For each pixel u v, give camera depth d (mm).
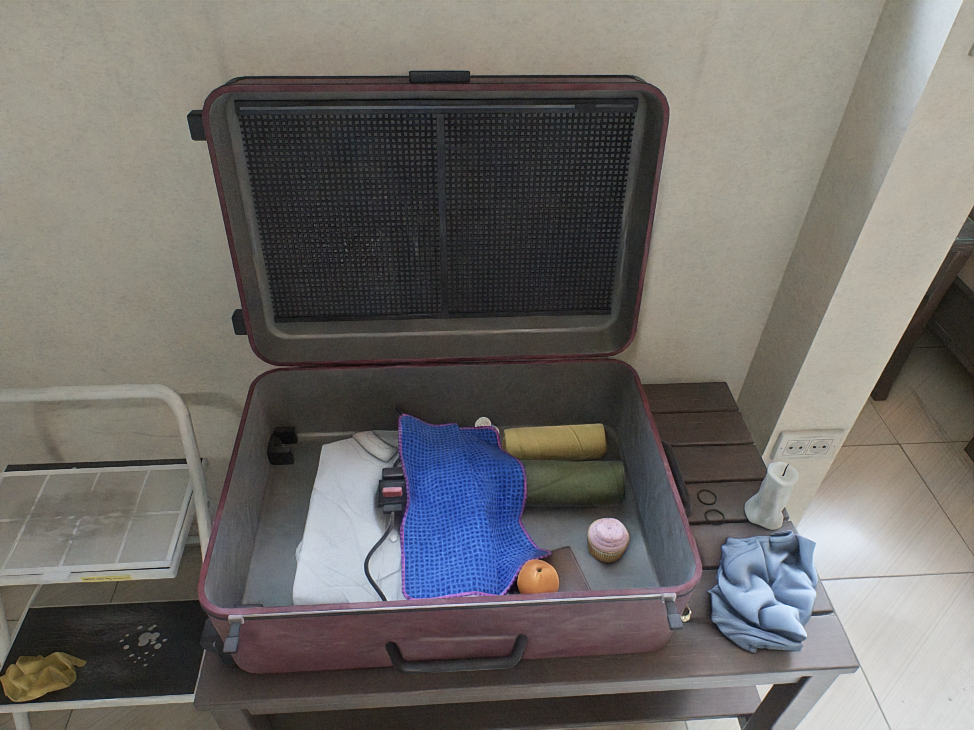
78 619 1257
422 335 1186
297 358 1134
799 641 945
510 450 1145
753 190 1125
